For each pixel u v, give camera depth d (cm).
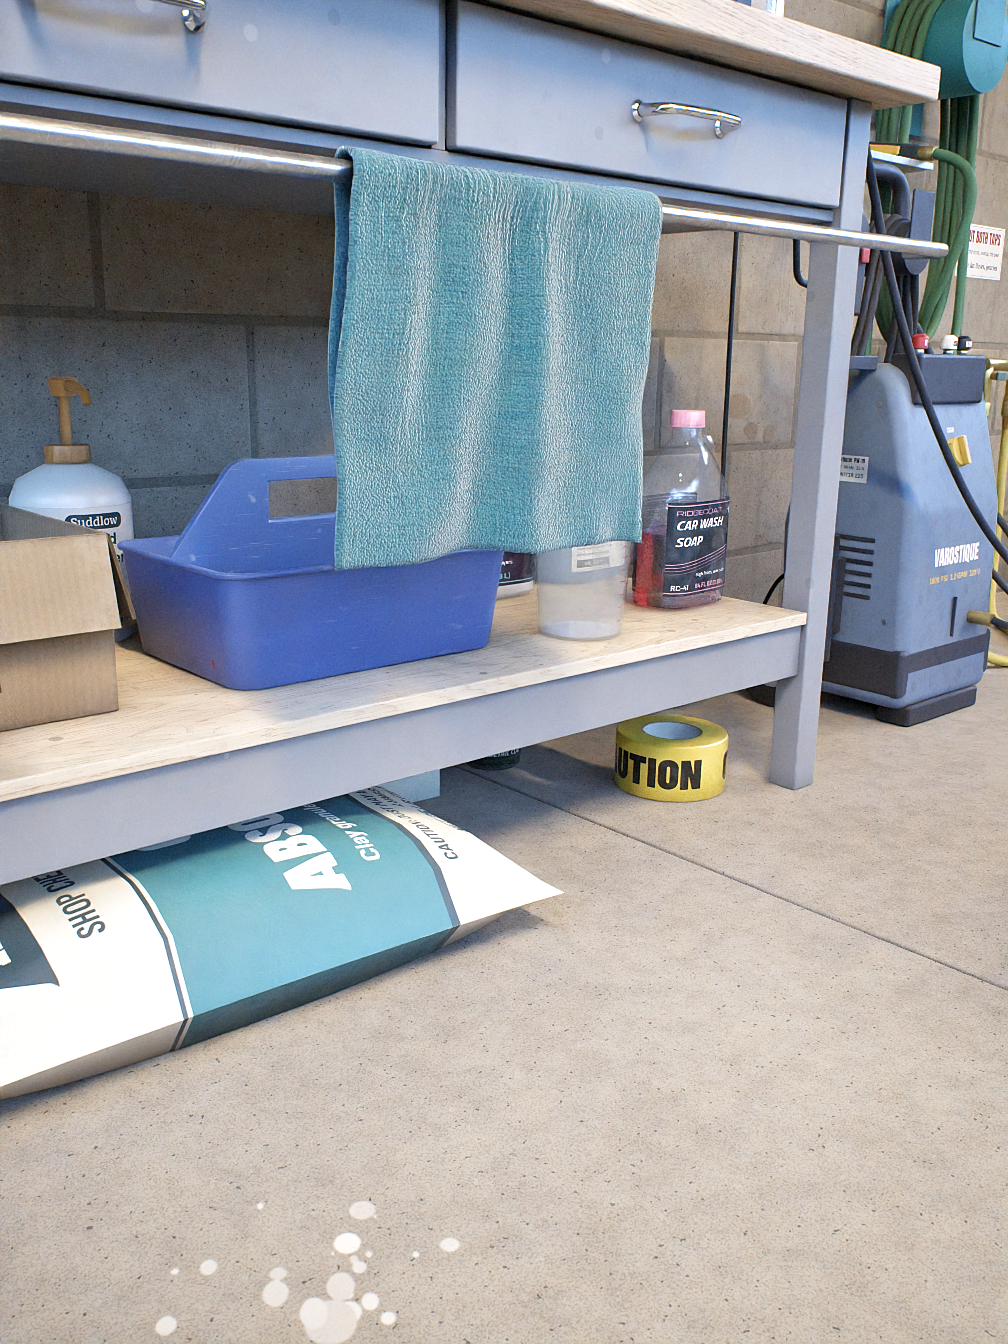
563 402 105.3
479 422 100.5
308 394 165.3
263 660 116.6
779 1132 92.2
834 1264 78.8
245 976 101.2
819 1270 78.3
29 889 101.5
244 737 105.3
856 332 191.2
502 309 99.8
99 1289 75.6
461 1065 100.0
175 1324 73.0
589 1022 106.8
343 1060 100.4
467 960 117.3
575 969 116.0
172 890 102.3
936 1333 73.4
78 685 107.1
